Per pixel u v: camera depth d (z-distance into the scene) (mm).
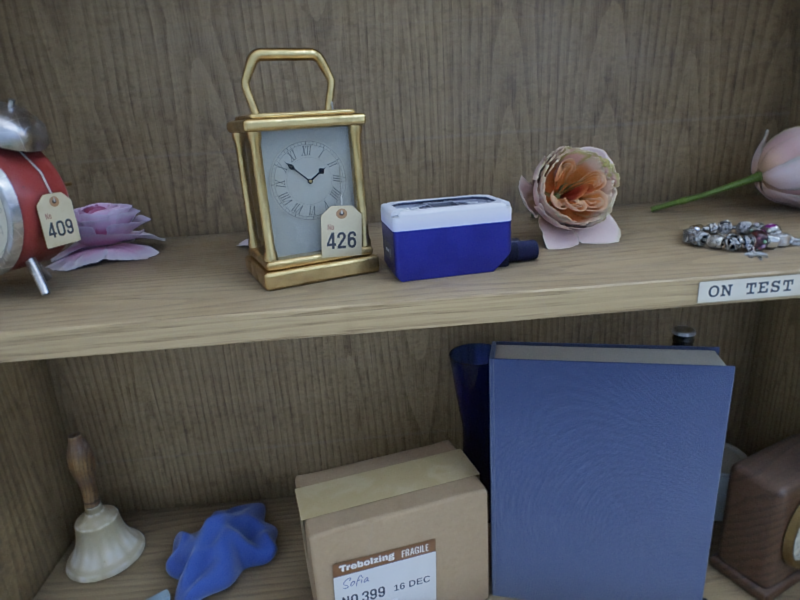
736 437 739
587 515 498
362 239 404
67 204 397
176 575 591
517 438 488
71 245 546
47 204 382
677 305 357
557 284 356
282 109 572
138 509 709
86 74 549
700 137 611
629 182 621
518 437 488
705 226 460
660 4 566
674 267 376
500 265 402
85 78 550
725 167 624
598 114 596
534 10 560
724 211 552
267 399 674
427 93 577
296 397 676
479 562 528
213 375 659
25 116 370
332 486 523
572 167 446
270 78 562
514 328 667
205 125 572
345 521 477
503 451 495
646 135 606
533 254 409
